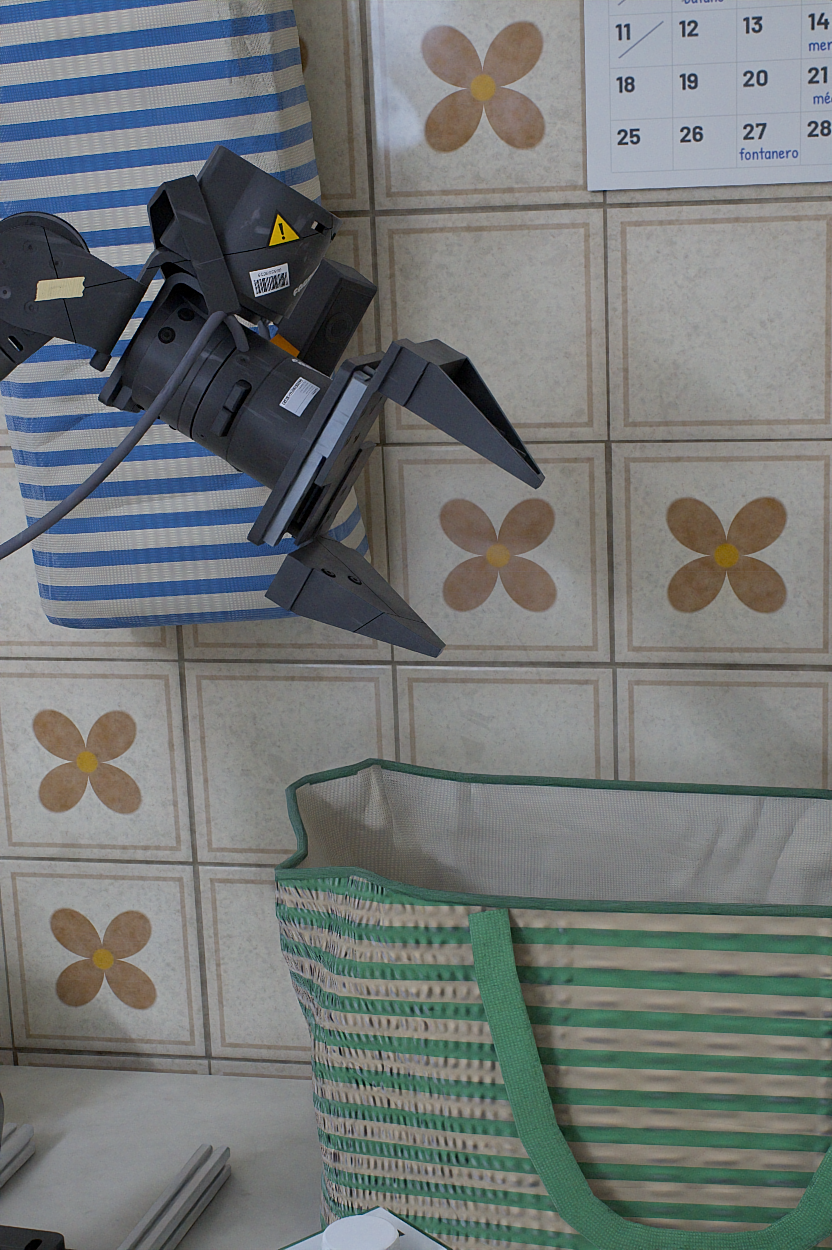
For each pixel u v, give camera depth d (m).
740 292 1.289
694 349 1.303
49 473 1.285
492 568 1.364
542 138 1.289
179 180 0.978
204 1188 1.286
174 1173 1.335
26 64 1.203
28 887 1.489
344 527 1.290
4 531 1.424
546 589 1.360
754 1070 1.102
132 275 1.229
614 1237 1.110
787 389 1.298
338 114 1.310
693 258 1.289
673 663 1.356
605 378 1.318
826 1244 1.119
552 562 1.355
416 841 1.311
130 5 1.183
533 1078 1.106
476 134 1.296
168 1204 1.263
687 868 1.286
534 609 1.365
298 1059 1.481
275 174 1.207
